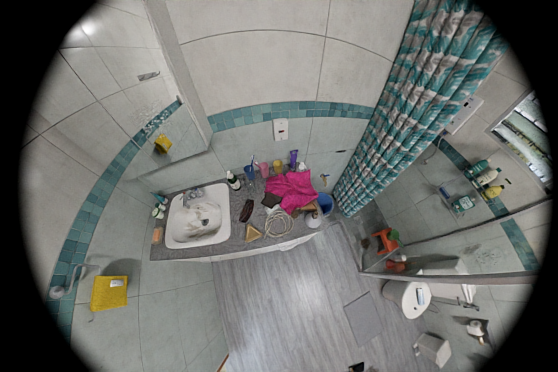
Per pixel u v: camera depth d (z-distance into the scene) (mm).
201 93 335
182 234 636
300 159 873
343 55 318
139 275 336
